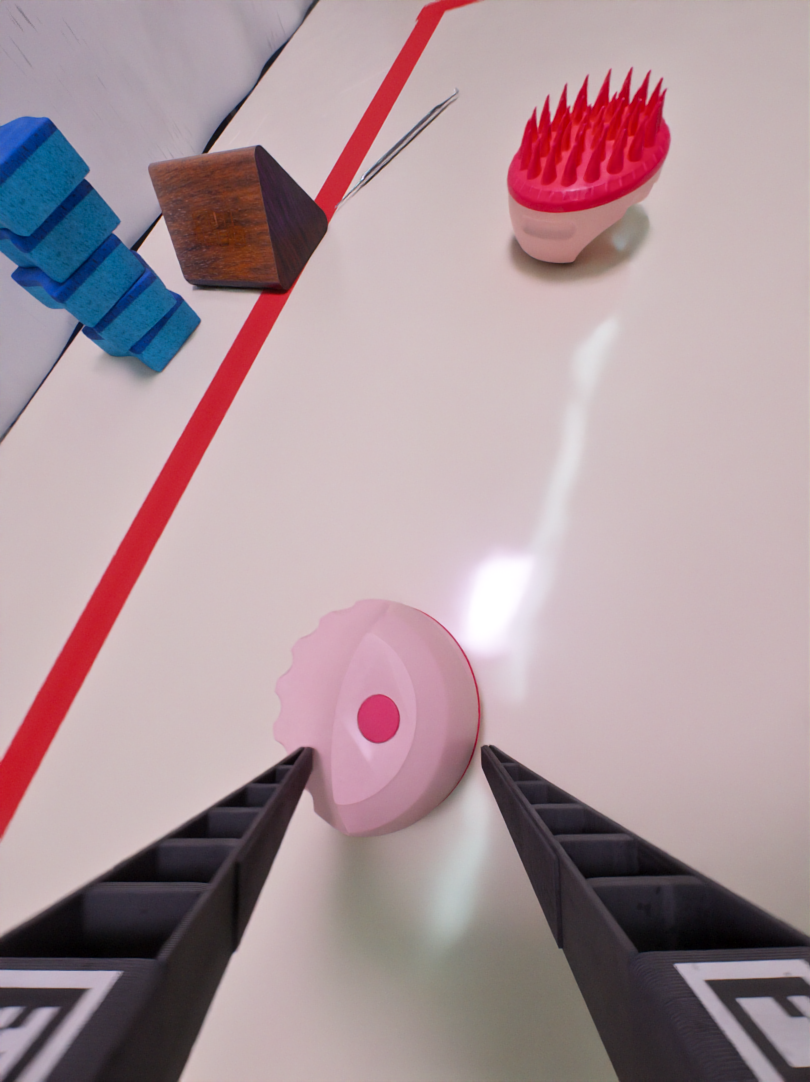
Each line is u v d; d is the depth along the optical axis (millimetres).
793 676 136
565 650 160
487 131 312
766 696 136
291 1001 144
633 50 296
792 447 162
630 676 150
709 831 128
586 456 188
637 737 143
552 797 101
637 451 181
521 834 91
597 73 298
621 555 167
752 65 252
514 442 202
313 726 142
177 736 197
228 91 488
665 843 130
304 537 219
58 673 236
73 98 352
